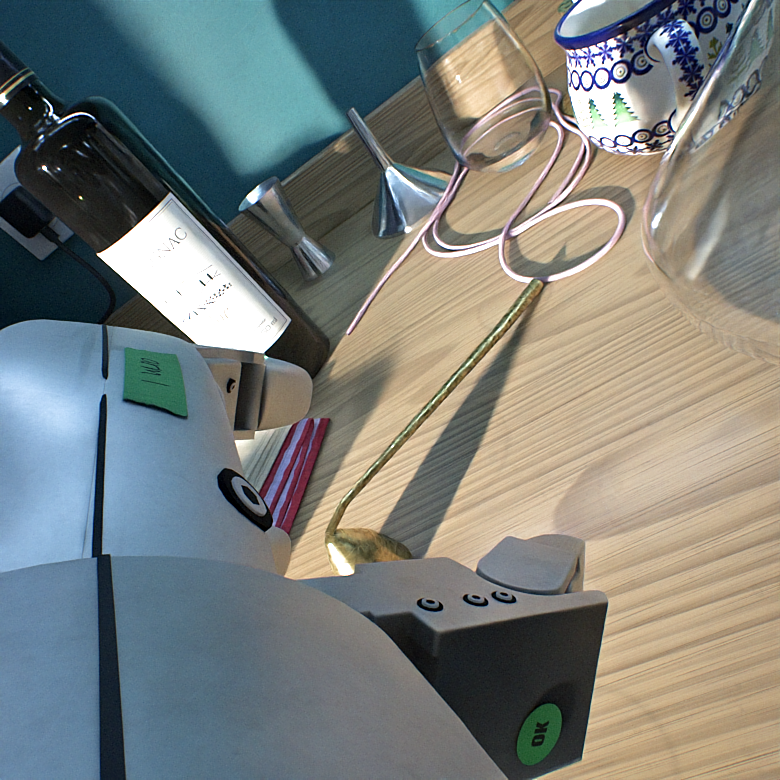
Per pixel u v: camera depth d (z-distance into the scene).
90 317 0.654
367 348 0.410
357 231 0.565
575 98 0.346
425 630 0.070
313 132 0.558
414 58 0.528
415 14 0.506
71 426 0.056
